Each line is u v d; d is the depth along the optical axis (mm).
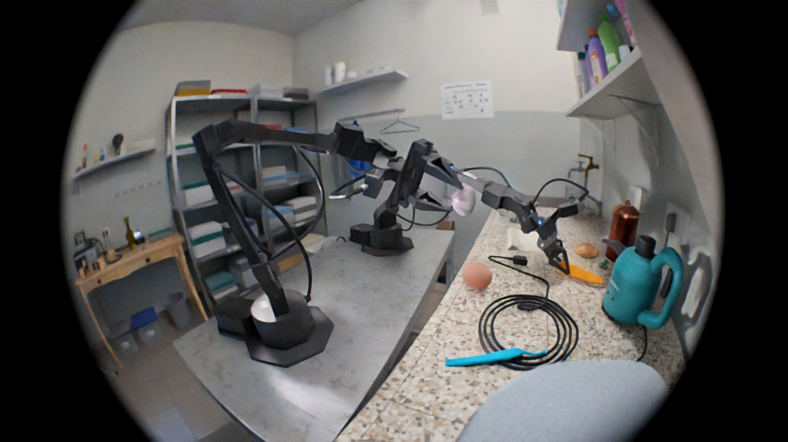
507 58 1475
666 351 130
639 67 191
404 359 331
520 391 148
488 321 397
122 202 1073
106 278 653
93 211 727
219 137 305
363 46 2036
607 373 123
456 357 324
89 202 669
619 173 717
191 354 338
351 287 667
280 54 2368
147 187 1317
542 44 1294
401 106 2022
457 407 233
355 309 564
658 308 247
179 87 1202
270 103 2107
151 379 667
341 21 2070
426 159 432
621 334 253
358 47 2065
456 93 1754
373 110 2169
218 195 339
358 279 711
